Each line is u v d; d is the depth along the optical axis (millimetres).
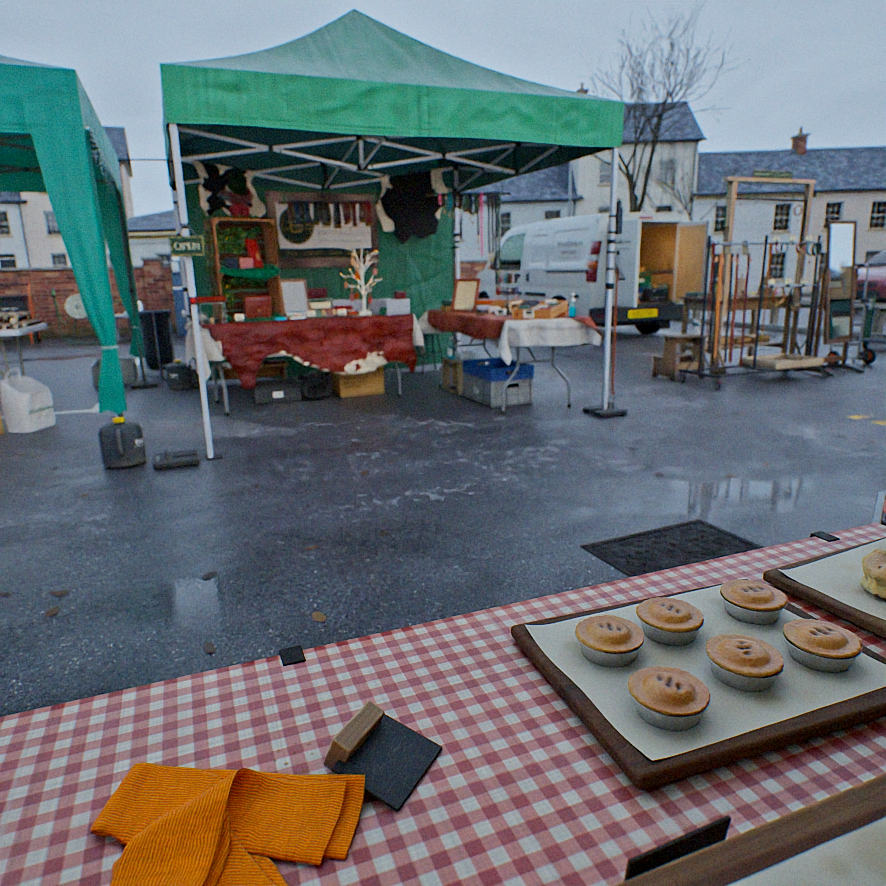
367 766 528
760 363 6488
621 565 2581
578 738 573
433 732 584
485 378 5565
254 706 624
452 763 547
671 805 500
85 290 3921
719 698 593
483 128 4319
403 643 724
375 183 7085
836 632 642
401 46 5053
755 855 333
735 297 6242
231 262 5396
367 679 661
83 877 450
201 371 4043
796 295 7120
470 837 476
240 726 597
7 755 567
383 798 504
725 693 600
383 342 5790
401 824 488
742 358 6690
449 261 7566
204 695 642
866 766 534
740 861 330
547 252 10524
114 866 450
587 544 2775
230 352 5248
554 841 471
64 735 590
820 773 528
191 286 3912
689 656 657
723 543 2756
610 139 4684
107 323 4004
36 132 3654
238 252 5571
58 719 611
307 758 556
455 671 672
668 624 673
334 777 515
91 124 4073
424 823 488
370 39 5033
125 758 560
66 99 3677
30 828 491
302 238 6871
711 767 527
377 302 5869
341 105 3971
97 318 3988
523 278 11259
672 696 554
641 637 651
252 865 450
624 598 811
